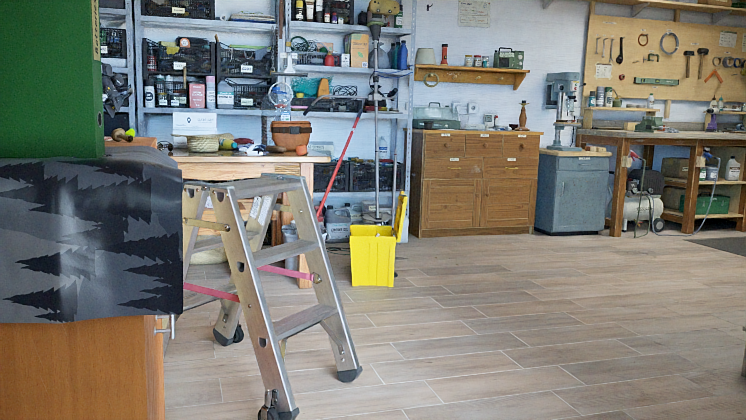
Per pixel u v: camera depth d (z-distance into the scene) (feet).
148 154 3.669
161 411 5.172
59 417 3.085
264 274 12.459
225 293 6.890
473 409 7.064
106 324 3.078
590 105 18.377
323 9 14.938
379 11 14.499
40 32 3.094
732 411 7.175
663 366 8.421
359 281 11.869
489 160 16.453
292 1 14.688
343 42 16.269
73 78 3.154
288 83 14.731
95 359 3.090
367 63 15.275
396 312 10.359
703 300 11.509
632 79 18.923
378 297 11.156
